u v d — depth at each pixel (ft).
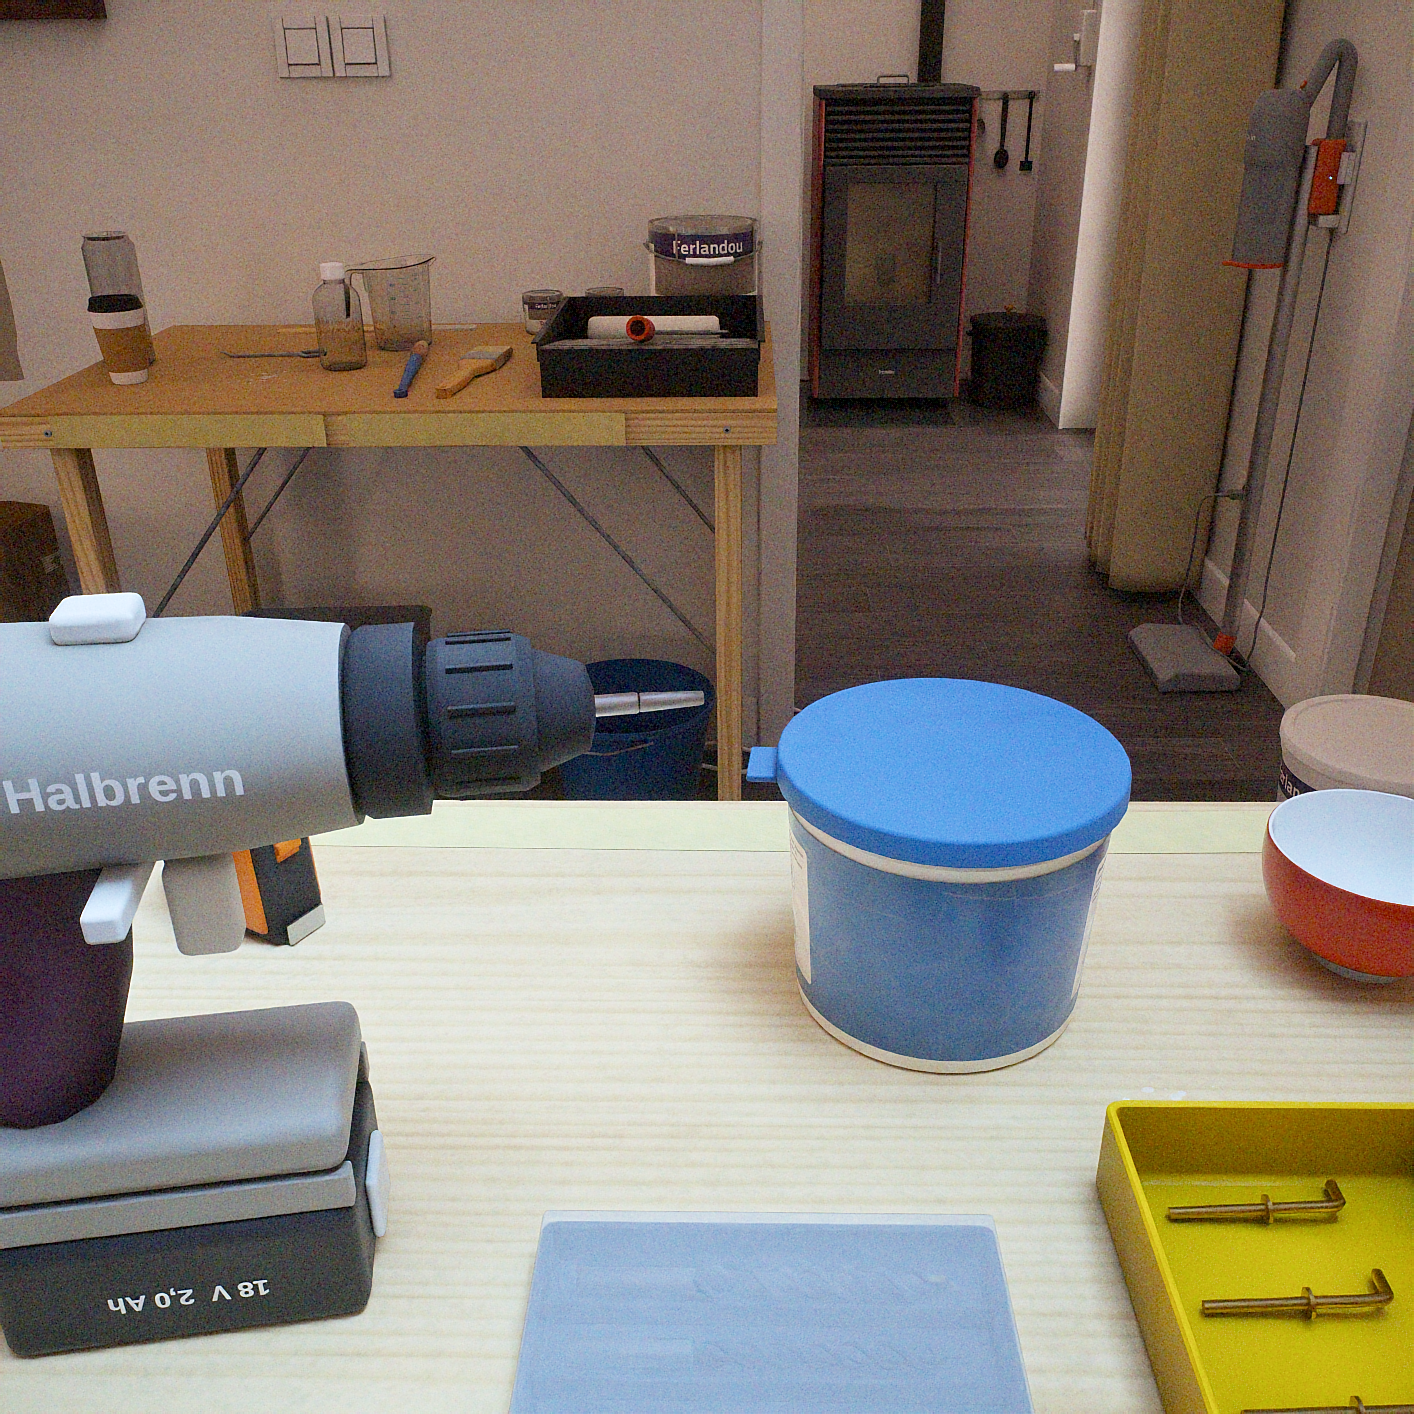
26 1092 1.218
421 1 6.330
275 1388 1.272
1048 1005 1.636
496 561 7.555
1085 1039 1.704
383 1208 1.386
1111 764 1.615
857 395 15.186
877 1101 1.608
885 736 1.687
